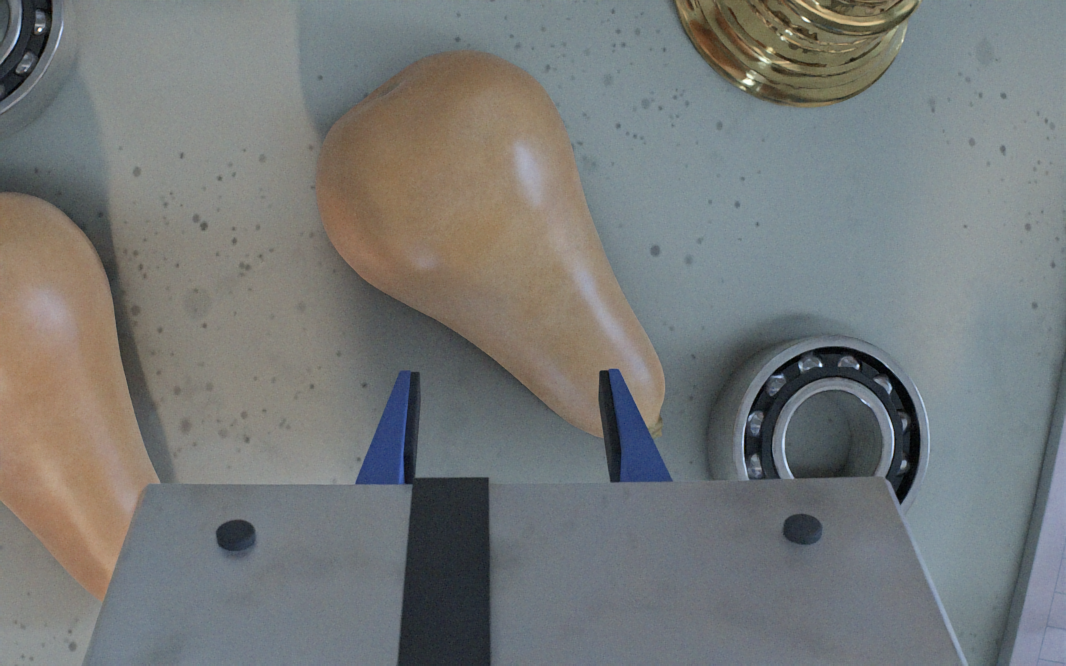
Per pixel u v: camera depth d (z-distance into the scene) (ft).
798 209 1.285
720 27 1.237
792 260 1.281
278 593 0.600
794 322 1.279
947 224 1.316
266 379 1.182
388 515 0.656
